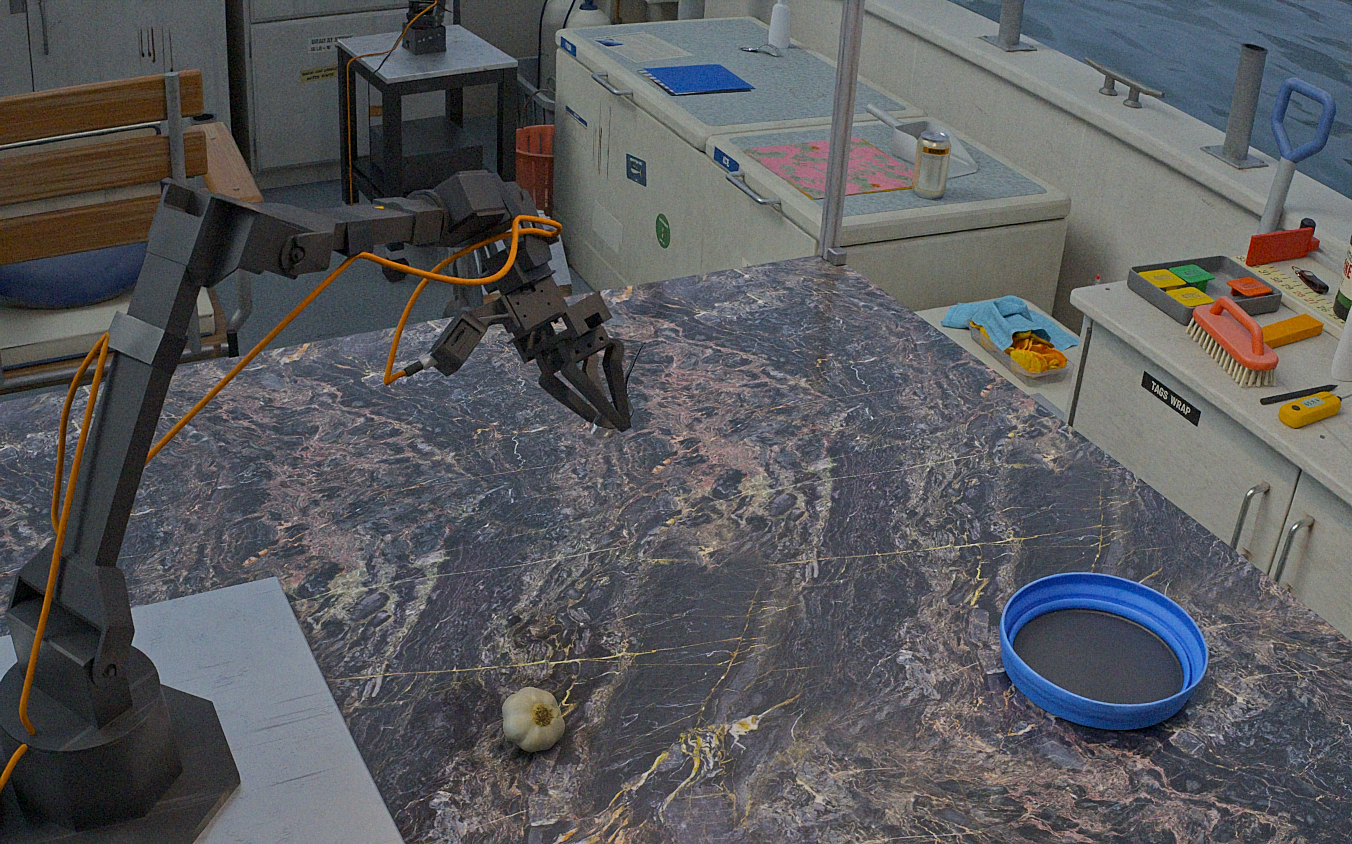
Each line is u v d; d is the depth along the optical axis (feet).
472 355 5.264
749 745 3.563
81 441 2.981
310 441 4.692
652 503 4.490
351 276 12.384
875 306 5.800
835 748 3.565
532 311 3.999
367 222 3.454
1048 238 9.363
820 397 5.127
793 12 12.919
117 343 2.990
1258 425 5.556
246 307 7.854
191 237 2.968
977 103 10.686
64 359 7.447
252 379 5.028
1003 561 4.305
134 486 3.013
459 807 3.317
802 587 4.151
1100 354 6.577
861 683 3.790
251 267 3.013
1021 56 10.334
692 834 3.286
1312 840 3.276
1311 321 6.298
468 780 3.398
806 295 5.853
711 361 5.318
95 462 3.001
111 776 2.998
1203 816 3.362
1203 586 4.224
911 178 9.343
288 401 4.908
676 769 3.476
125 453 2.966
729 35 12.183
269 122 13.627
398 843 3.141
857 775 3.482
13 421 4.686
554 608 4.007
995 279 9.330
